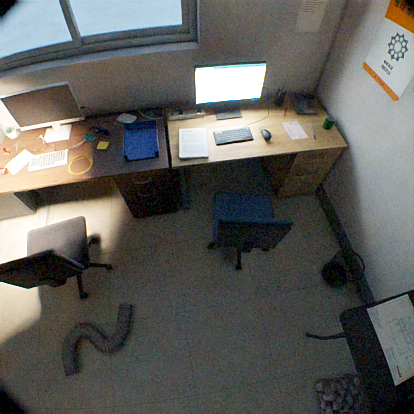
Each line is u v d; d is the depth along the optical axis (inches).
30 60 64.67
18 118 67.02
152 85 75.91
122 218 92.02
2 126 75.58
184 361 68.03
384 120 59.03
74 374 64.73
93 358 67.40
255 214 73.27
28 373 63.53
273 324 73.69
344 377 61.75
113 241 87.11
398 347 44.50
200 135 73.94
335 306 76.41
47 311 73.71
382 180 63.28
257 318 74.60
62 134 74.49
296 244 87.65
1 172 66.35
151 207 86.24
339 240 87.55
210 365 67.60
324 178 91.83
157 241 87.42
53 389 61.98
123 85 73.92
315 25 66.84
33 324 71.30
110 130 76.02
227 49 70.06
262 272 82.20
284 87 85.03
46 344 68.51
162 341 70.73
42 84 67.39
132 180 71.14
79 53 66.95
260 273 82.01
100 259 83.51
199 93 73.09
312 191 97.39
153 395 63.08
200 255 84.96
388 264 64.55
